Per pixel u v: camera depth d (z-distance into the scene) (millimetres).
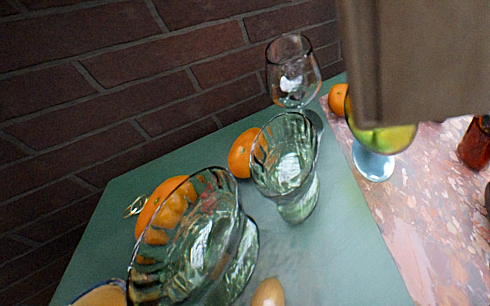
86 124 285
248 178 298
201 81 346
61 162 290
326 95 427
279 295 189
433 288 202
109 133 306
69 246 355
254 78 401
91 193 333
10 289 334
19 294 346
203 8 297
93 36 247
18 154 261
